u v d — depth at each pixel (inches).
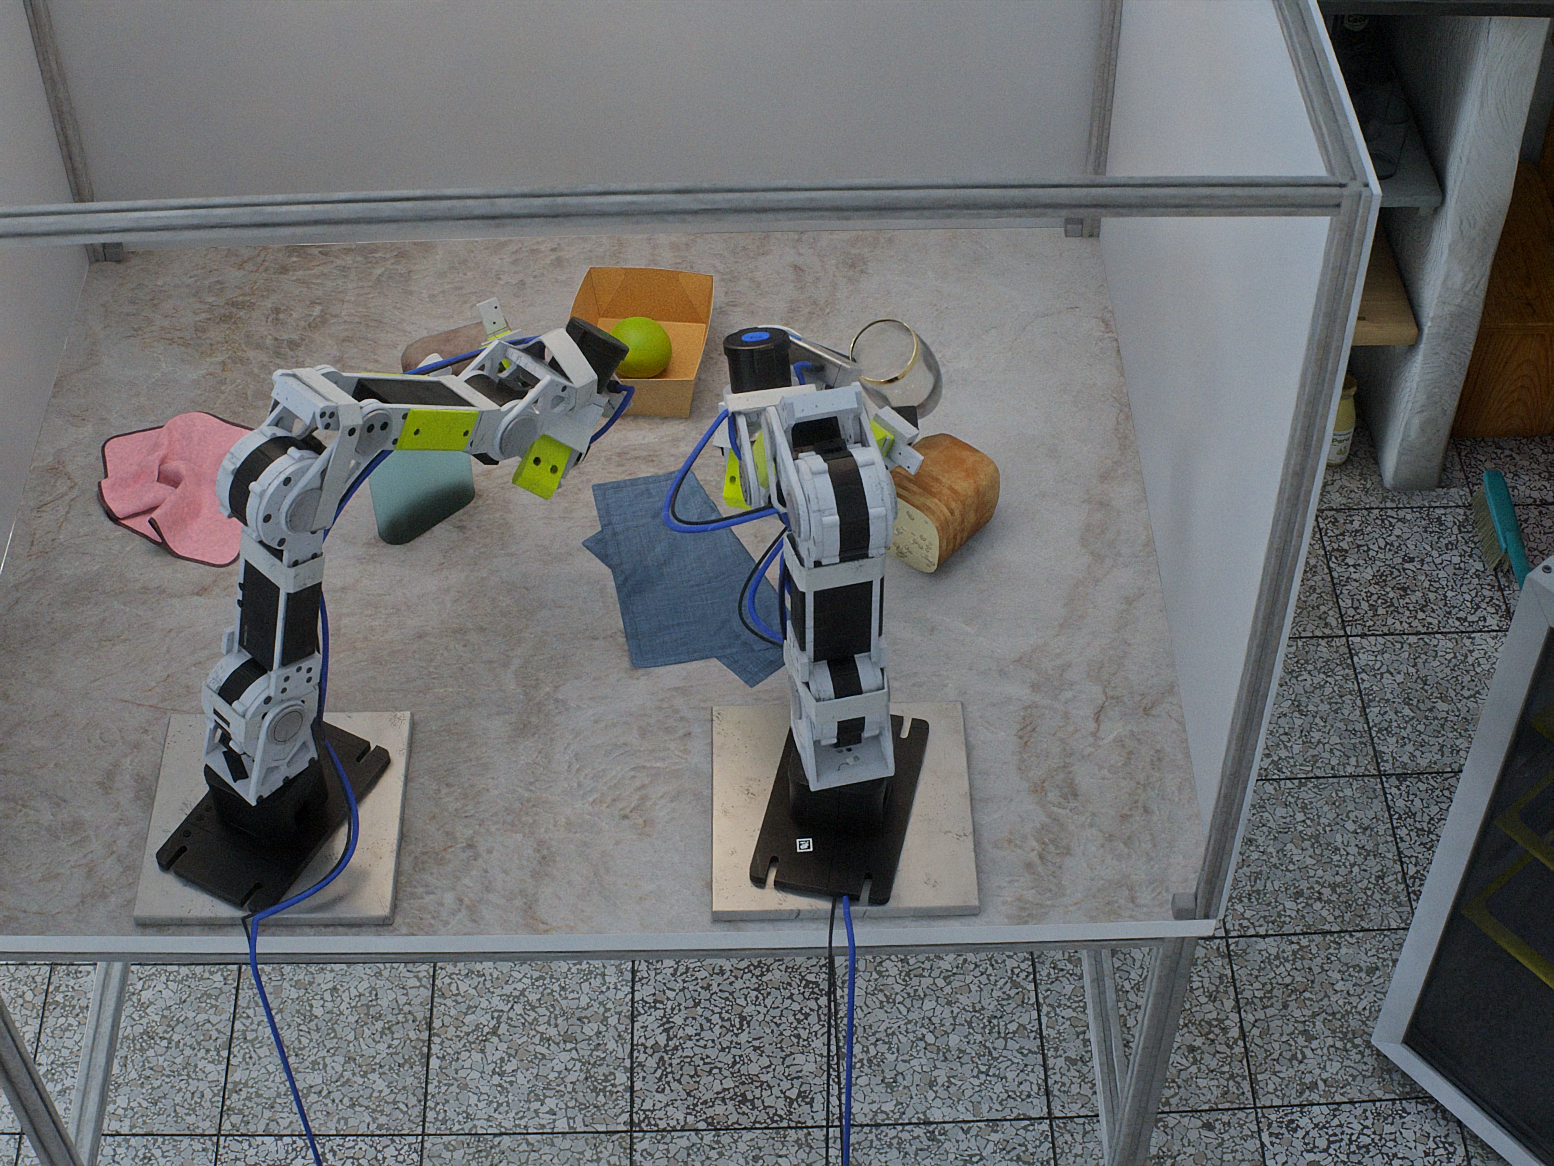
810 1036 112.43
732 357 84.94
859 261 106.98
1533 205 139.95
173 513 94.91
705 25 100.17
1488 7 110.50
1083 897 82.85
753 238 108.22
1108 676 89.85
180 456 98.67
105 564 94.69
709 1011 113.49
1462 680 126.98
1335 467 138.47
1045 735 87.93
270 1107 109.89
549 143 104.64
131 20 99.19
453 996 114.19
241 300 105.91
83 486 97.82
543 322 104.42
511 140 104.48
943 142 104.89
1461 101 118.89
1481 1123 106.24
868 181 59.17
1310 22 64.06
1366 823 120.47
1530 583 86.67
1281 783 122.39
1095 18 100.05
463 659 90.93
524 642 91.49
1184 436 87.17
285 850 83.51
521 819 85.60
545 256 107.58
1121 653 90.64
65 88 101.35
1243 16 73.86
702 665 90.56
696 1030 112.75
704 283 102.83
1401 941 115.36
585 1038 112.49
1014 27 100.38
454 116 103.44
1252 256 73.98
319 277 106.90
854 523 73.37
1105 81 101.75
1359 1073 110.21
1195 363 84.53
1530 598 87.05
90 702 89.64
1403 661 128.01
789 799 84.84
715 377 101.74
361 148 104.61
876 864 82.80
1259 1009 112.89
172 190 106.05
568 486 97.32
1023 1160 107.52
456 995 114.23
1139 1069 90.19
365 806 85.34
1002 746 87.61
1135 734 87.88
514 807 85.98
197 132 103.70
